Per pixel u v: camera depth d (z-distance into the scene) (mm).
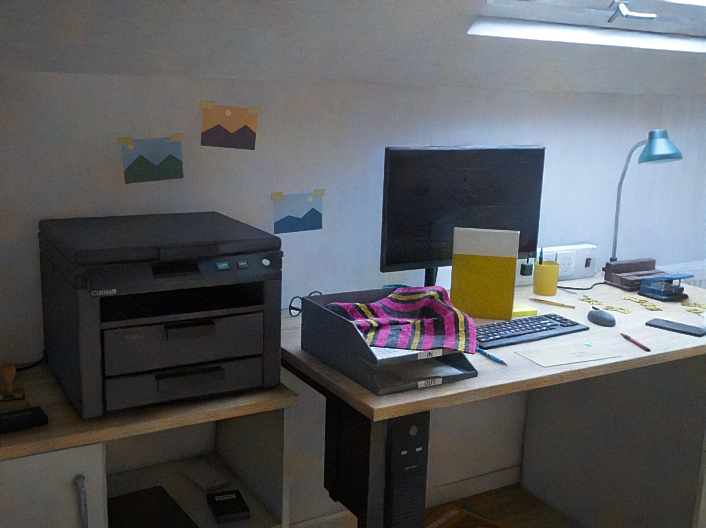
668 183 2963
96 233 1703
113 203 1969
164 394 1661
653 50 2595
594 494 2527
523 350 1933
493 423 2762
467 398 1674
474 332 1750
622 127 2787
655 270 2679
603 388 2460
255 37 1961
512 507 2692
